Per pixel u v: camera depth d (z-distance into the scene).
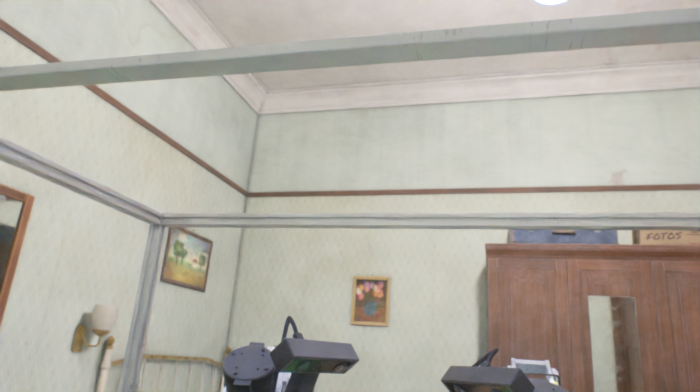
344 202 4.476
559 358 3.159
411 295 4.085
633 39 0.529
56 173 1.014
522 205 4.081
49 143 2.670
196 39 3.919
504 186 4.166
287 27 3.903
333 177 4.578
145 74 0.664
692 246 3.145
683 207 3.782
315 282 4.320
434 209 4.253
